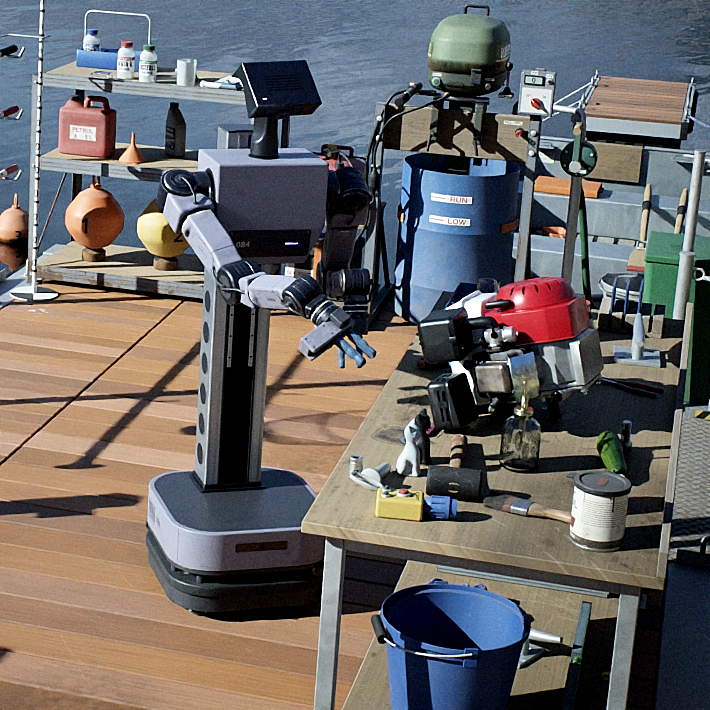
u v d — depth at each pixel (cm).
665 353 445.3
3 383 641.1
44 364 664.1
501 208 713.8
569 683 379.8
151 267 777.8
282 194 447.0
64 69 768.0
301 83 444.6
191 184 443.1
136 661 444.2
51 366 661.6
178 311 737.1
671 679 447.0
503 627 368.2
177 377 655.8
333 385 654.9
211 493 484.3
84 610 470.2
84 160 759.6
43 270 764.5
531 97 682.5
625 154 1164.8
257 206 446.2
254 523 466.0
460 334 382.4
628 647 325.7
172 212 441.2
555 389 383.0
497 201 711.6
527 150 690.9
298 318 734.9
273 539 462.8
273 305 410.4
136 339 698.0
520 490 353.7
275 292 404.4
